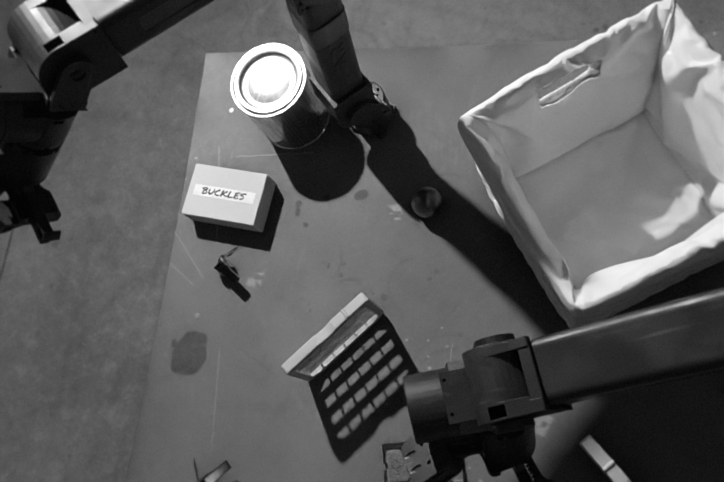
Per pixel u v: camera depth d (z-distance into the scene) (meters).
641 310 0.571
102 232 2.139
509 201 0.822
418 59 1.136
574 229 0.991
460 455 0.736
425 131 1.100
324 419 1.018
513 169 0.993
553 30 1.968
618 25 0.846
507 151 0.952
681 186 0.962
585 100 0.930
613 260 0.969
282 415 1.034
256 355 1.068
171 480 1.048
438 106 1.106
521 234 0.814
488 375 0.620
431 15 2.071
